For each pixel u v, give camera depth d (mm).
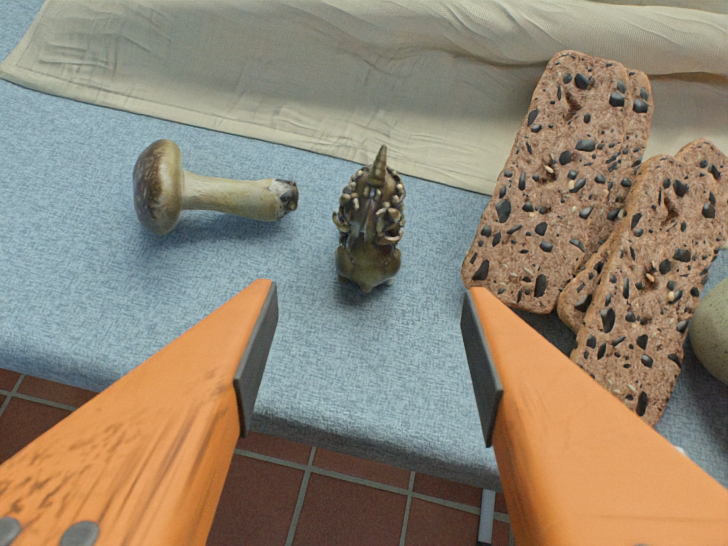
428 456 164
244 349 98
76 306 176
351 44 221
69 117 216
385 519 947
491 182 217
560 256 181
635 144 191
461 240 202
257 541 913
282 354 173
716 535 64
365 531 935
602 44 216
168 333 174
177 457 72
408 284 190
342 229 171
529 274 180
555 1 214
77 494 66
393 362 175
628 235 171
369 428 165
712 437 172
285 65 231
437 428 166
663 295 172
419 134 226
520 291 179
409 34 213
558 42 213
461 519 958
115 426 77
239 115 223
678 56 220
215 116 222
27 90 221
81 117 217
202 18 210
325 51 227
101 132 214
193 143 215
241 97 228
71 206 195
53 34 220
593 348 164
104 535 61
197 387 86
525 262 180
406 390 171
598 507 67
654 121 243
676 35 216
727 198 194
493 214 182
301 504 950
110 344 170
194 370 90
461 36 212
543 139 184
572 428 80
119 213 195
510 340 101
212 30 214
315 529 929
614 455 75
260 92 230
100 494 66
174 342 98
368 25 209
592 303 169
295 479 968
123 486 67
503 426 87
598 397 87
